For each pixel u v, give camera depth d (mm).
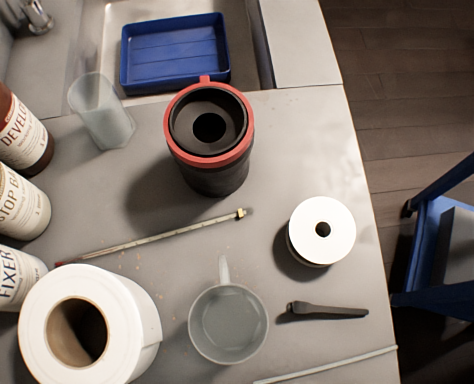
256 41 786
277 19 642
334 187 542
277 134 570
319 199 493
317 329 481
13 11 650
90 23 772
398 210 1444
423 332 1292
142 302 435
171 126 424
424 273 1151
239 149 416
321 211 488
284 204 536
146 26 829
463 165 979
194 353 477
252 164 556
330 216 486
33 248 527
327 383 458
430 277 1143
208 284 505
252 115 429
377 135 1548
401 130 1552
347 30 1729
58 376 372
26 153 505
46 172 564
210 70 815
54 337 406
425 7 1781
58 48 642
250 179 549
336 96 588
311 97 589
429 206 1221
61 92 610
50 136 562
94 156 569
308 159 556
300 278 503
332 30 1730
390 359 463
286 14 645
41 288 404
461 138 1534
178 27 847
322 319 485
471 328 1283
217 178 468
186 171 456
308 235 479
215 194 527
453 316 1114
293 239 478
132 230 531
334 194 538
